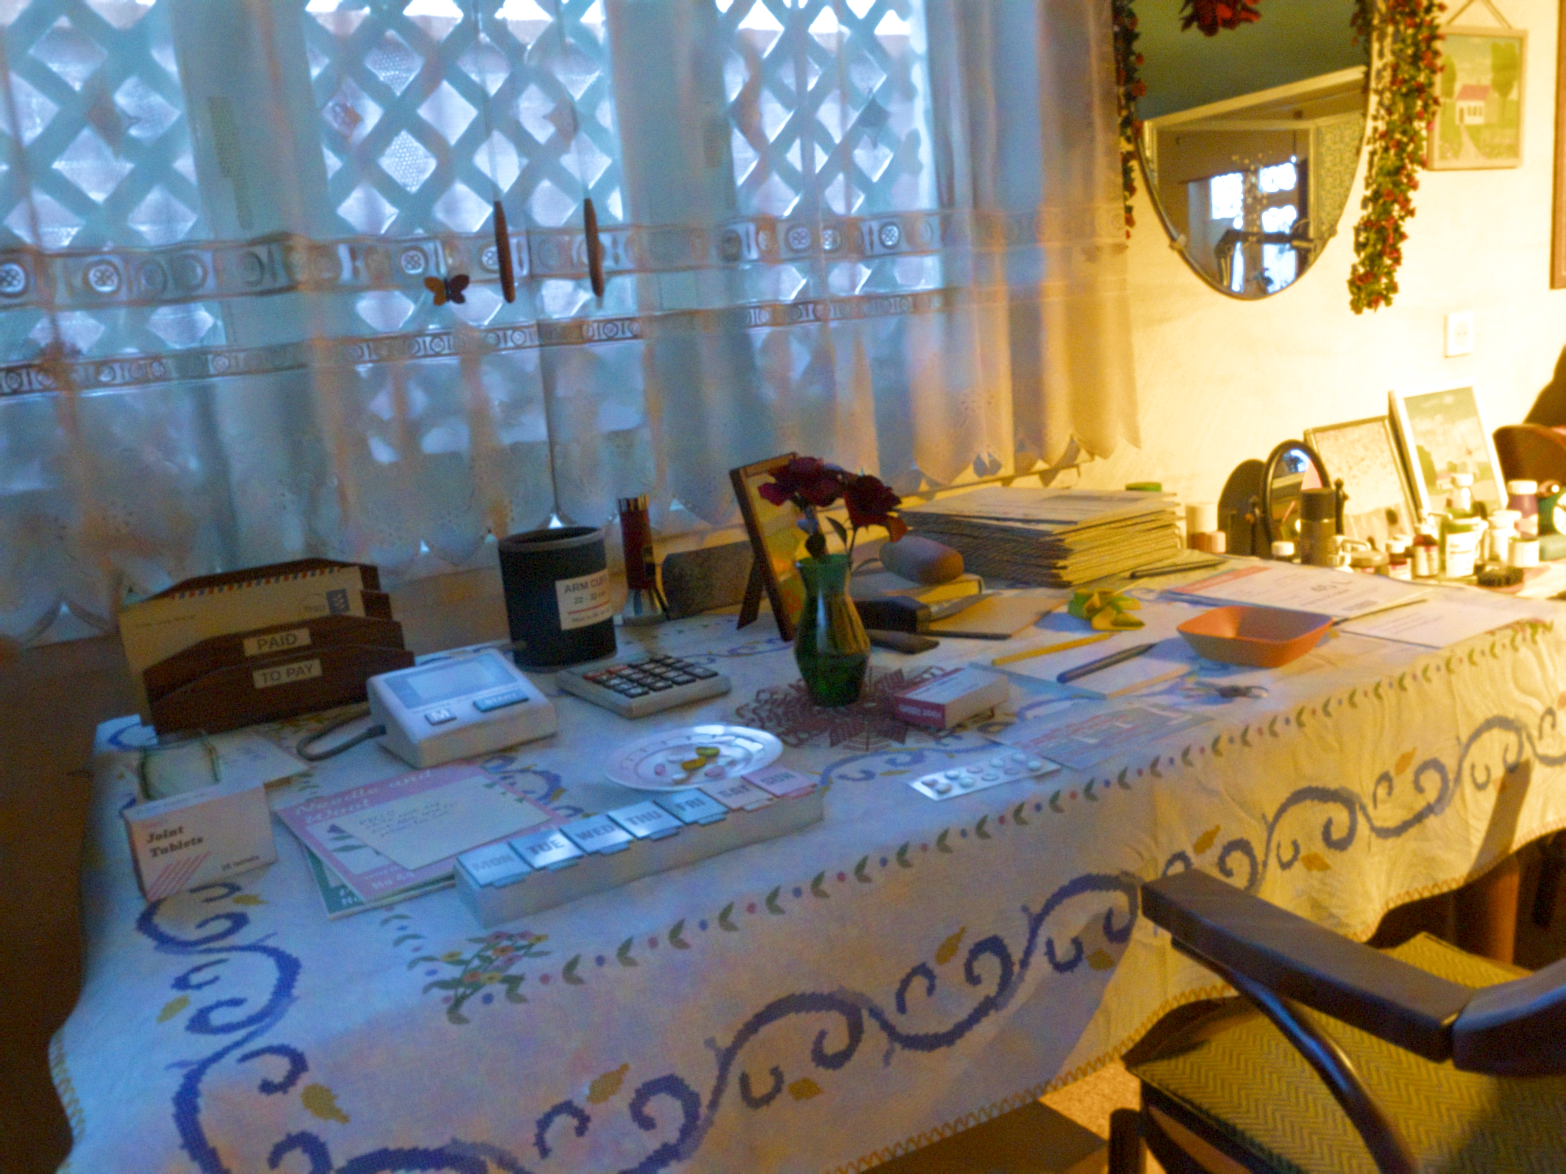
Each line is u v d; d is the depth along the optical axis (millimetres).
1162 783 897
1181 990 934
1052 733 953
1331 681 1022
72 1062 660
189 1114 589
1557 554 2269
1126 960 884
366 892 764
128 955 731
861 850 781
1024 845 834
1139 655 1118
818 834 810
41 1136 1391
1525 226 2577
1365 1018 696
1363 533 2326
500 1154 656
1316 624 1114
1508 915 1236
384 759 1047
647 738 983
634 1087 687
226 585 1248
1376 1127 738
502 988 661
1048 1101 1762
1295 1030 772
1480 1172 873
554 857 742
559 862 735
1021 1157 1490
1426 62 2248
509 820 856
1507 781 1109
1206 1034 1100
